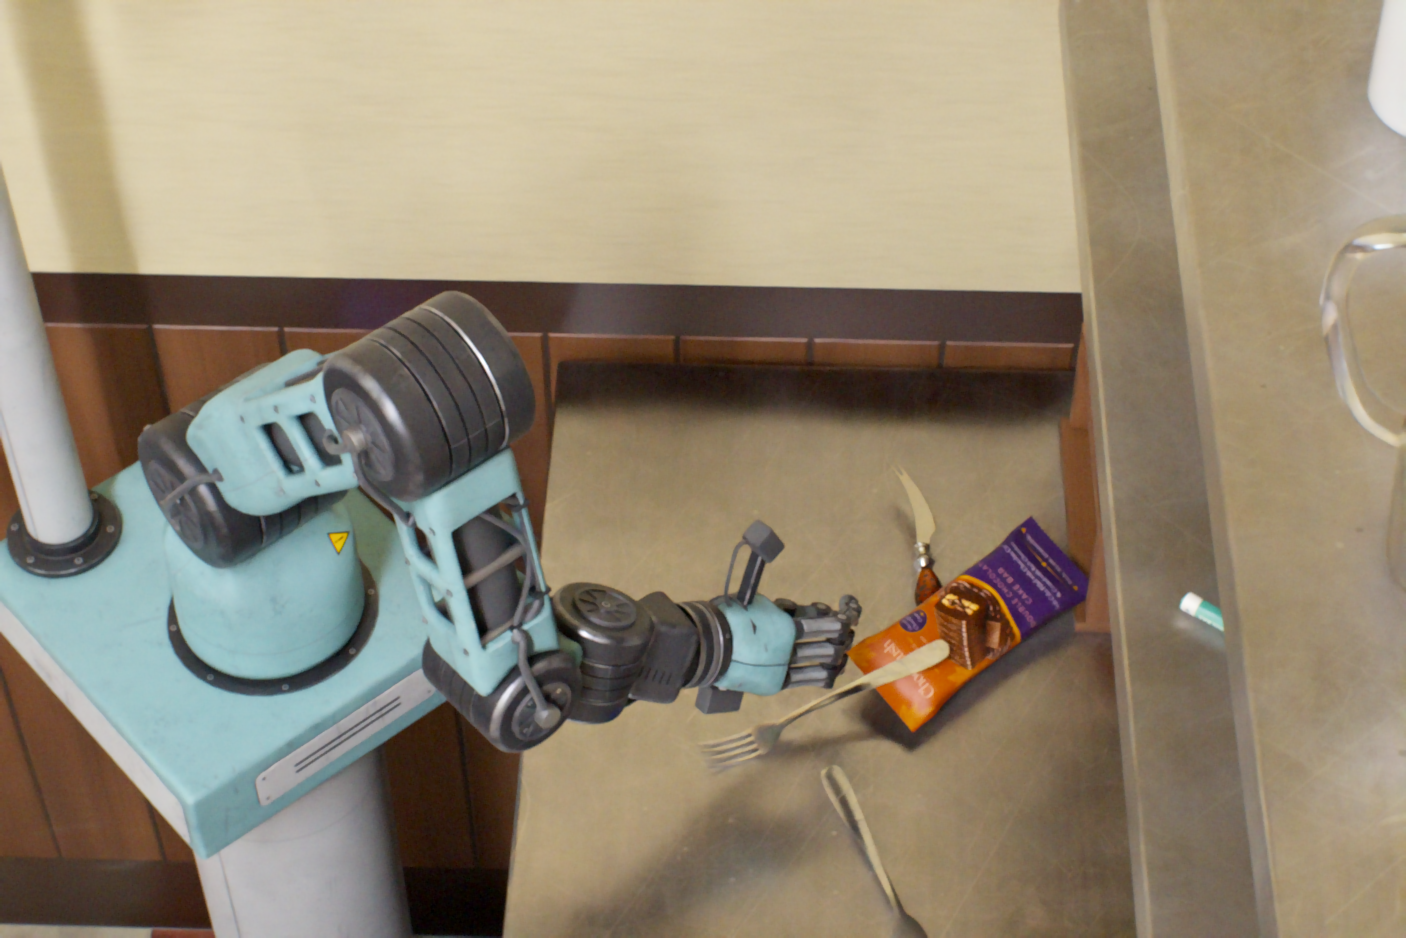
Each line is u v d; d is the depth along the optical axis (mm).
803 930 1886
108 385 2311
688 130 2076
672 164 2103
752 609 1870
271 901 2221
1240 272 1265
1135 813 1427
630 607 1807
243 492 1849
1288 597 1135
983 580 2041
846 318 2223
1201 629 1504
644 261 2182
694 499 2151
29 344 1961
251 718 2026
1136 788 1434
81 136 2099
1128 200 1737
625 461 2178
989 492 2155
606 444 2190
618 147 2091
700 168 2105
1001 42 2003
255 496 1832
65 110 2080
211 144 2101
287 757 2024
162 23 2013
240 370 2292
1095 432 1638
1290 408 1207
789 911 1896
